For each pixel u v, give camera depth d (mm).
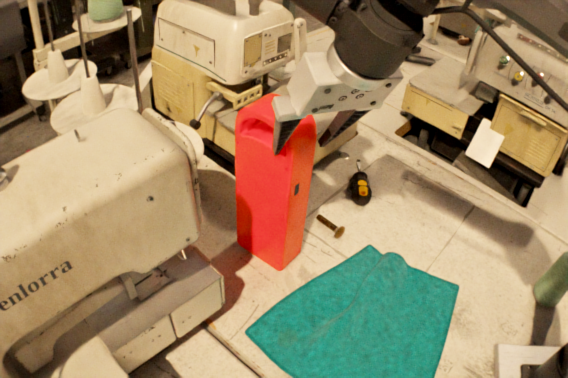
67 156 318
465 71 833
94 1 696
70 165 310
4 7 1644
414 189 800
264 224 597
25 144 2070
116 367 393
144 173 317
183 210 372
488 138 857
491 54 773
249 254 665
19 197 280
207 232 692
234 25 657
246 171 559
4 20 1672
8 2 1676
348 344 549
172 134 364
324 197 769
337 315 585
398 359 536
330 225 702
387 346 551
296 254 655
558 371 415
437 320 584
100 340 414
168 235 373
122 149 328
